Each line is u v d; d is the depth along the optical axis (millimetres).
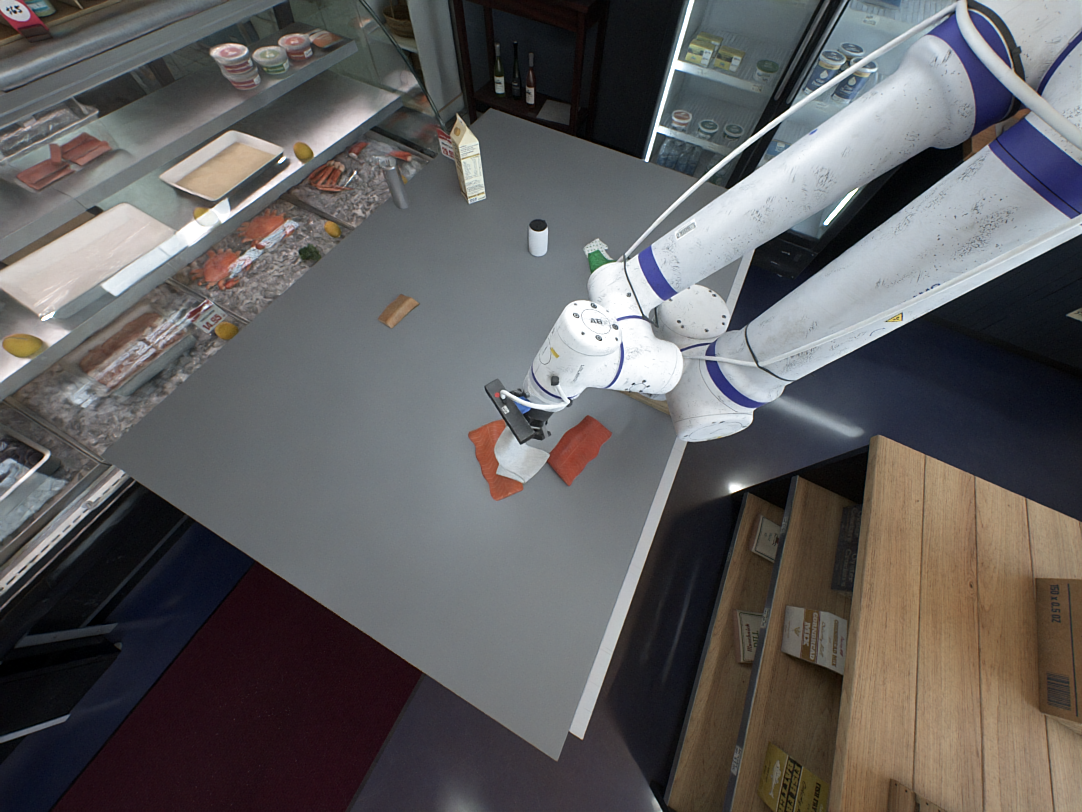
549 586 808
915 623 819
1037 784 705
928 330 2308
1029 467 1922
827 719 1020
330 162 1762
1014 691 770
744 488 1806
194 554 1573
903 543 895
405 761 1310
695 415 719
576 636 768
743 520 1582
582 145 1552
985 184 365
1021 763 718
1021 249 347
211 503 854
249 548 815
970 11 363
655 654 1485
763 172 492
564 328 503
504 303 1155
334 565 808
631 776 1318
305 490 876
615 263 666
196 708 1344
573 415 994
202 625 1460
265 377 1004
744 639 1342
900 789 675
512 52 2683
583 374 544
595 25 2332
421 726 1354
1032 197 343
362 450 925
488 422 974
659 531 1698
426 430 956
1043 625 817
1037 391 2138
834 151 439
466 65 2515
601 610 792
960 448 1953
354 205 1693
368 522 850
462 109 3190
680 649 1496
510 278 1203
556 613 785
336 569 804
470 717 1372
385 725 1346
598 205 1384
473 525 857
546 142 1550
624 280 624
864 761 709
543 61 2635
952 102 378
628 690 1429
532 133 1575
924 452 1934
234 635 1447
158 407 952
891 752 717
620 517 880
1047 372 2202
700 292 813
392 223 1293
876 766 707
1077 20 318
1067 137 294
